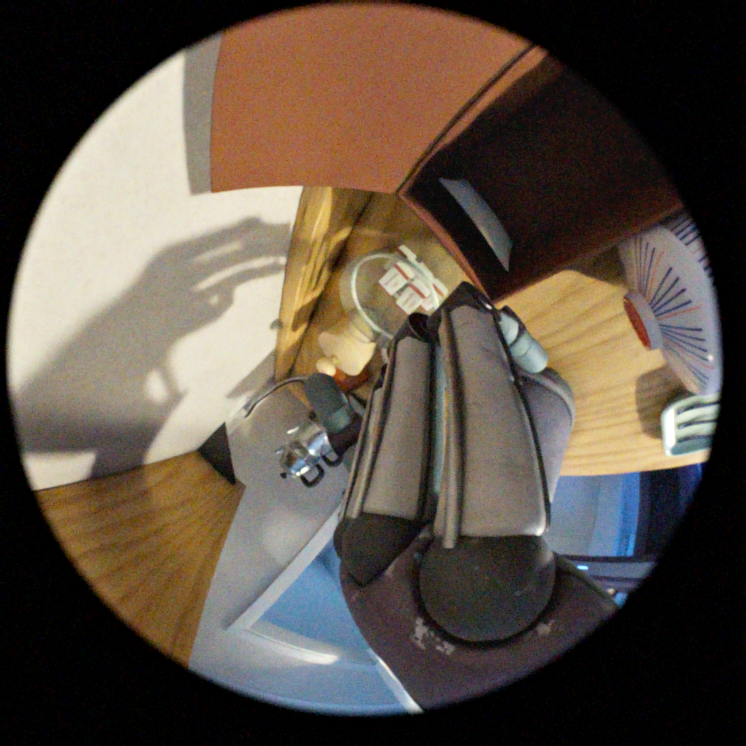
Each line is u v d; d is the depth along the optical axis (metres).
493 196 0.105
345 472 0.983
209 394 0.298
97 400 0.085
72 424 0.066
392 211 0.161
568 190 0.071
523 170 0.081
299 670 0.407
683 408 0.060
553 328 0.137
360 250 0.212
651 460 0.103
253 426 0.875
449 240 0.096
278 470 0.858
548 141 0.059
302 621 1.183
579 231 0.067
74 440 0.070
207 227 0.093
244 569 0.615
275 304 0.269
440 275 0.178
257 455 0.841
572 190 0.069
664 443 0.079
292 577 0.677
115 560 0.061
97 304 0.058
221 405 0.401
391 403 0.051
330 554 3.259
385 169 0.071
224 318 0.189
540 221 0.096
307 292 0.255
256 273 0.177
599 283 0.092
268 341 0.365
